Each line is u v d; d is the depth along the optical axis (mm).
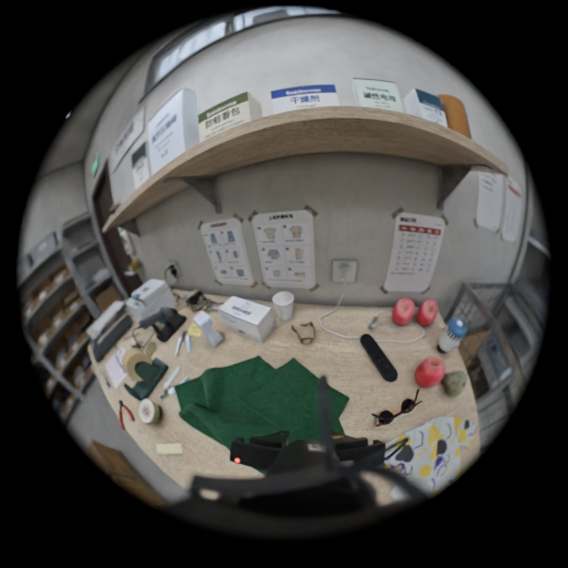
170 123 212
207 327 426
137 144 398
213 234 581
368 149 275
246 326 459
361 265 490
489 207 185
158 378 322
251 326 442
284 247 533
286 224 488
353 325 483
